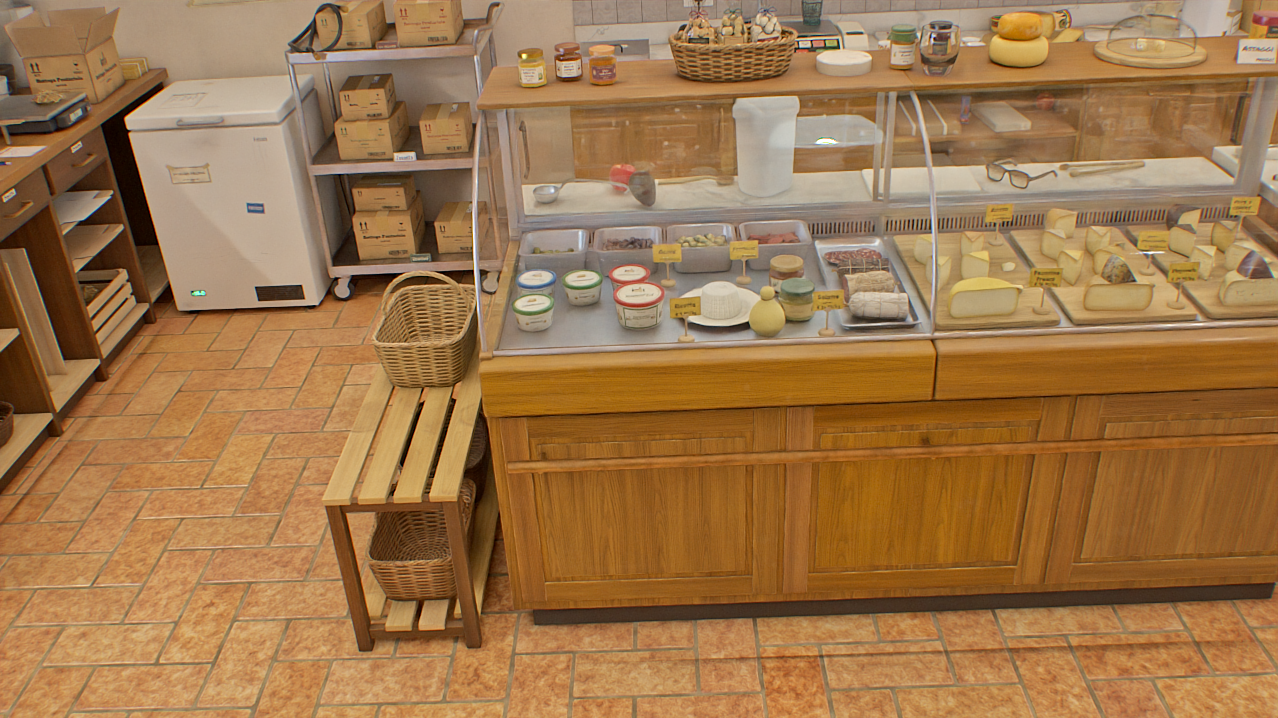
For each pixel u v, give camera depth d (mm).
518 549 2669
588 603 2760
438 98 4718
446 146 4415
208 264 4448
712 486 2576
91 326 4021
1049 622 2784
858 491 2583
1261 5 4262
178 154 4219
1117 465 2545
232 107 4188
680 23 4538
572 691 2660
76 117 3938
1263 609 2785
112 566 3154
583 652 2773
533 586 2727
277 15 4545
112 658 2824
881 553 2674
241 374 4118
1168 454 2530
